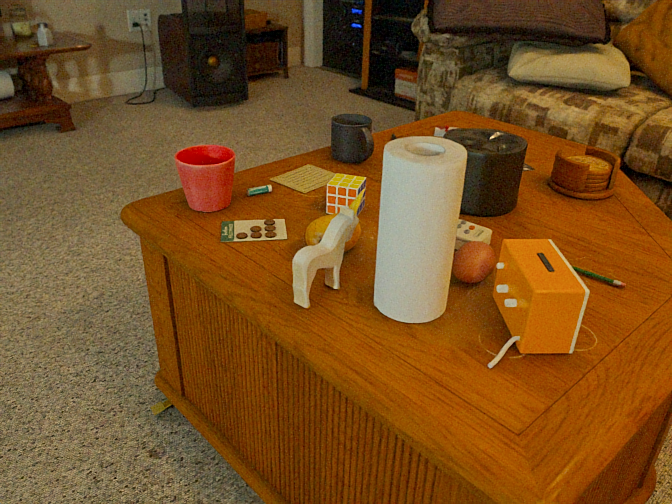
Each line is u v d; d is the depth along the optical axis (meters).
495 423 0.645
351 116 1.344
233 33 3.182
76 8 3.166
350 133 1.275
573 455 0.609
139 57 3.498
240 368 0.991
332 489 0.885
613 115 1.882
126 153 2.649
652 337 0.786
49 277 1.745
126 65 3.463
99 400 1.313
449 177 0.702
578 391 0.692
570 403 0.674
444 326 0.796
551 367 0.728
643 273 0.930
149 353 1.457
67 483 1.122
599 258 0.968
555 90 2.051
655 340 0.781
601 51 2.082
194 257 0.941
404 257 0.754
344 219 0.827
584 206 1.144
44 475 1.136
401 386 0.692
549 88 2.063
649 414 0.678
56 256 1.851
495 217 1.092
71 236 1.966
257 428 1.020
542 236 1.031
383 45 3.438
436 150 0.749
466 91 2.200
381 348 0.752
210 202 1.064
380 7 3.463
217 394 1.104
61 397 1.318
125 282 1.732
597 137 1.889
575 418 0.654
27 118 2.746
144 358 1.440
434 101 2.426
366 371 0.713
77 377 1.376
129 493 1.106
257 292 0.856
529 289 0.715
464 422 0.645
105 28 3.305
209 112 3.223
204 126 3.011
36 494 1.099
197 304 1.038
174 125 3.013
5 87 2.811
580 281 0.721
